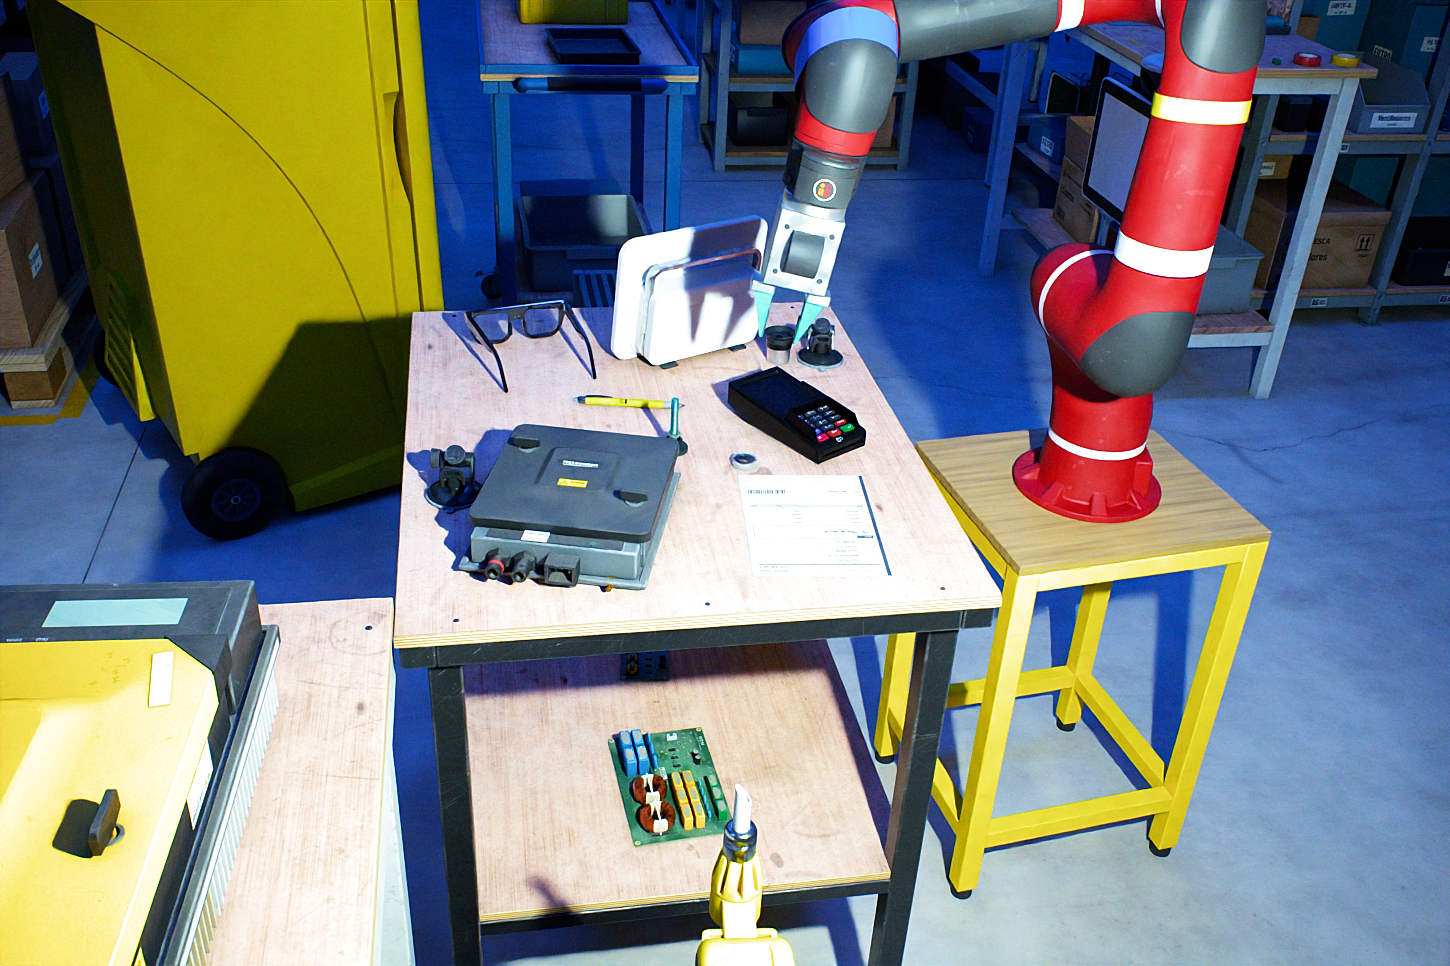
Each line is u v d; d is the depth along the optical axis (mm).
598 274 2942
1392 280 4169
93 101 2596
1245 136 3832
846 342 1938
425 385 1754
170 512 2911
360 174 2635
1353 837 2248
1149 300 1531
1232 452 3398
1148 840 2218
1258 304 4047
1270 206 3977
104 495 2955
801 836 1697
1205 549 1845
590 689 1922
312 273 2692
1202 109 1426
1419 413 3645
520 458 1490
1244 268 3546
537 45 3174
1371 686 2603
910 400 3555
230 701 1035
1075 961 1997
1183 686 2573
